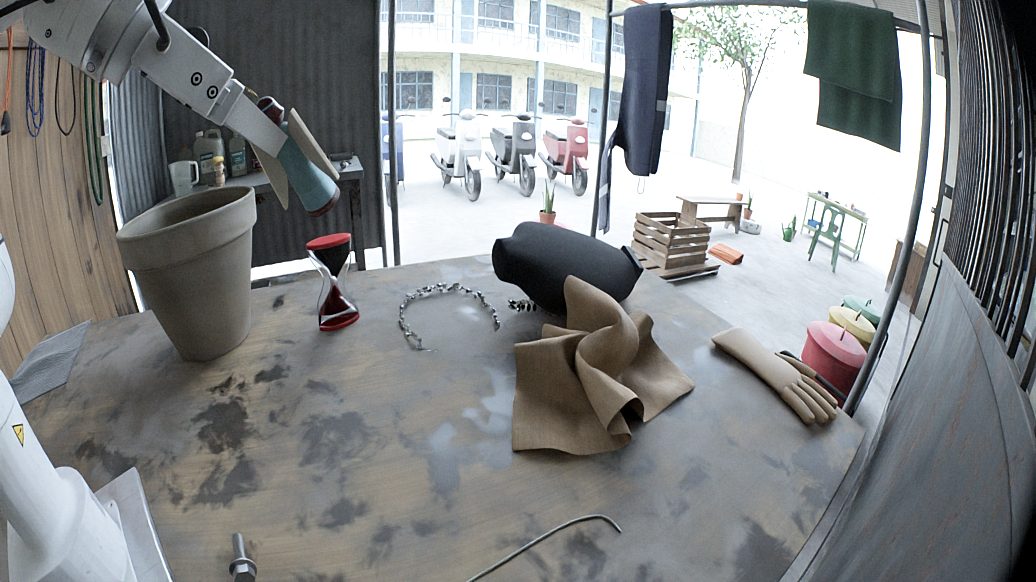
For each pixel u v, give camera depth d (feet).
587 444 1.263
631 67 4.624
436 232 12.066
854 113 1.981
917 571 0.364
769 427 1.258
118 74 0.409
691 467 1.144
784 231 14.536
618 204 16.927
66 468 0.540
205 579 0.694
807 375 1.483
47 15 0.172
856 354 2.924
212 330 1.492
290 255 7.491
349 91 6.648
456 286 2.360
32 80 1.214
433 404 1.450
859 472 3.318
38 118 1.518
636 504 1.041
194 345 1.464
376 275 2.477
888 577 0.582
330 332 1.859
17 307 1.465
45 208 1.933
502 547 0.938
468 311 2.093
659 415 1.389
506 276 1.852
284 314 1.996
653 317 2.084
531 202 16.077
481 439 1.301
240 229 1.459
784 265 11.285
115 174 3.611
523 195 17.240
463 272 2.548
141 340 1.640
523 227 2.059
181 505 0.876
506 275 1.846
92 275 3.026
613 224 13.790
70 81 1.983
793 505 0.905
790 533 0.816
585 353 1.403
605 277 1.949
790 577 2.487
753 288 9.196
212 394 1.366
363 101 6.834
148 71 0.425
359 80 6.630
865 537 1.296
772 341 6.732
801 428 1.217
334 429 1.295
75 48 0.282
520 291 2.324
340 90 6.555
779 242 14.131
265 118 0.762
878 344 2.022
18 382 0.961
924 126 1.162
